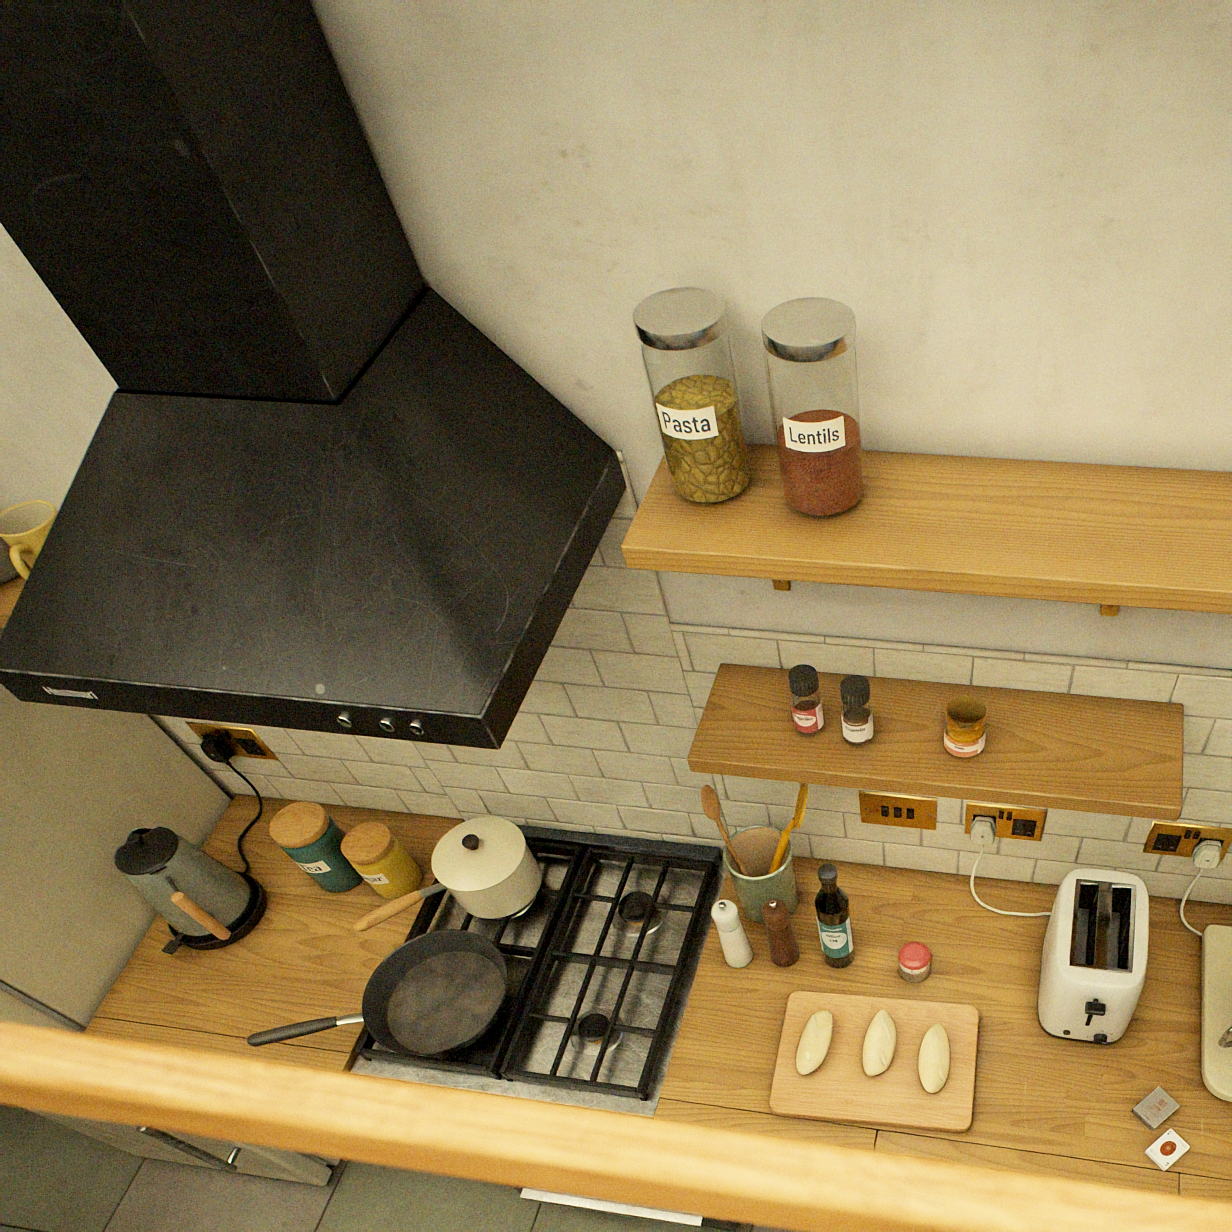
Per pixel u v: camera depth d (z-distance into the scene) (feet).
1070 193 2.824
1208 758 4.727
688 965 5.783
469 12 2.686
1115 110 2.641
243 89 2.523
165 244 2.655
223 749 5.989
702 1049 5.440
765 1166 0.681
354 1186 8.269
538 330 3.440
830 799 5.514
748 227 3.041
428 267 3.311
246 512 3.080
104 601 3.193
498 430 3.400
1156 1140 5.062
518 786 5.916
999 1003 5.510
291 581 3.094
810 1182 0.674
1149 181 2.767
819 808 5.606
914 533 3.362
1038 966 5.622
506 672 3.182
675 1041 5.529
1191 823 5.175
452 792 6.096
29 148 2.496
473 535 3.221
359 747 5.837
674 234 3.094
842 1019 5.418
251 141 2.568
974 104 2.680
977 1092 5.240
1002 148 2.757
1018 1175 0.672
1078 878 5.161
